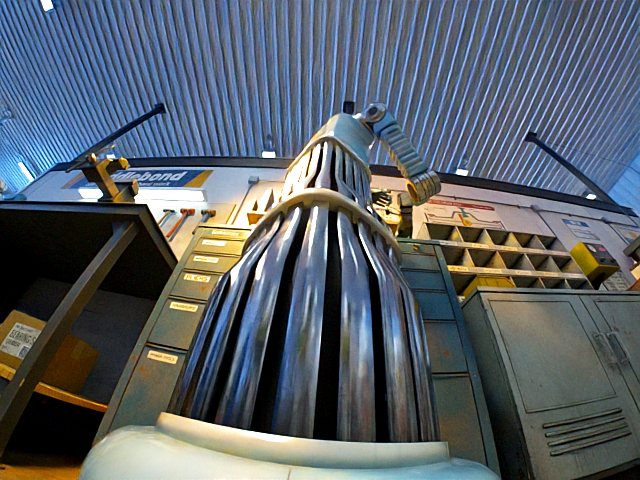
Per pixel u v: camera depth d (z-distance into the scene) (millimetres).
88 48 3722
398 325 244
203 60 4096
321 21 3554
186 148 5551
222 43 3869
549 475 428
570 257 1328
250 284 284
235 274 288
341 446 144
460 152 5101
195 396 189
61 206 844
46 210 827
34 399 857
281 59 4079
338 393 179
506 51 3446
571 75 3417
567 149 4533
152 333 664
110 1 3114
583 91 3541
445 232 1555
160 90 4493
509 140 4690
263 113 4897
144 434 155
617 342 676
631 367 598
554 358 664
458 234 1451
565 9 2669
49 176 2536
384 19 3435
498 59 3568
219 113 4921
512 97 4021
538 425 525
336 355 218
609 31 2653
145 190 2019
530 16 2924
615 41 2717
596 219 2165
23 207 843
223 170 2487
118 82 4308
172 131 5250
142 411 509
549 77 3569
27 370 415
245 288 274
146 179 2373
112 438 144
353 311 231
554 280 1212
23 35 3242
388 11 3333
